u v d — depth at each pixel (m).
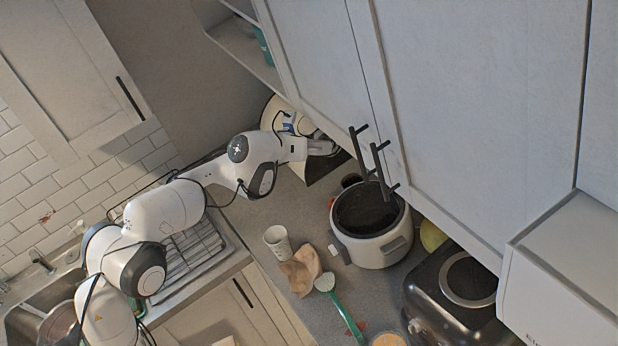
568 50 0.531
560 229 0.610
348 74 1.053
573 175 0.634
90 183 2.091
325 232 1.815
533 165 0.692
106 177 2.114
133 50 1.922
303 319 1.606
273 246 1.708
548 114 0.611
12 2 1.361
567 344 0.593
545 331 0.620
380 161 1.172
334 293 1.637
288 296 1.679
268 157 1.353
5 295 2.055
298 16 1.128
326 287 1.615
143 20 1.886
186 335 1.954
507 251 0.623
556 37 0.535
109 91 1.614
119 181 2.153
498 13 0.601
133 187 2.200
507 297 0.661
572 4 0.494
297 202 1.951
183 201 1.175
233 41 1.871
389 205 1.718
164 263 1.116
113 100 1.634
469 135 0.805
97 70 1.563
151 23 1.906
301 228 1.859
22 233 2.048
